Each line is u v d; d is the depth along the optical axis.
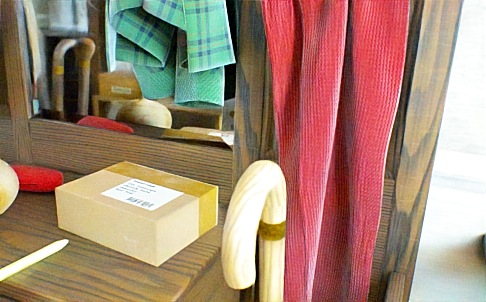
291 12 0.639
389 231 0.720
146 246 0.622
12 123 0.963
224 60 0.675
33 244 0.664
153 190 0.698
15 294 0.612
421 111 0.652
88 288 0.571
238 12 0.713
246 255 0.346
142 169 0.778
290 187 0.682
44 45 0.879
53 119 0.927
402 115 0.668
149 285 0.583
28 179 0.810
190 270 0.618
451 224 0.729
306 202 0.661
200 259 0.645
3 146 0.996
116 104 0.855
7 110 0.966
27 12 0.873
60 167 0.950
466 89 0.667
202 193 0.694
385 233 0.725
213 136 0.796
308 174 0.650
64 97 0.897
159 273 0.608
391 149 0.691
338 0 0.584
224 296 0.786
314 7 0.617
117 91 0.846
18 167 0.841
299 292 0.712
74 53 0.858
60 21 0.849
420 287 0.779
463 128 0.683
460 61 0.660
